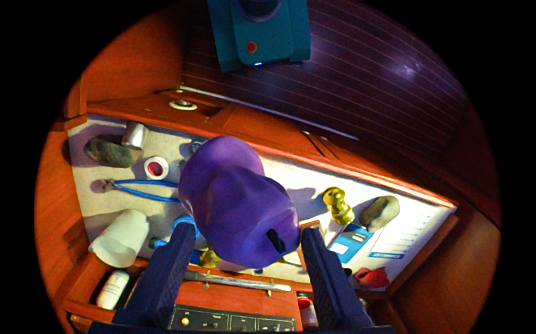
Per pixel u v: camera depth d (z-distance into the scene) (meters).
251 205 0.116
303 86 1.131
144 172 0.474
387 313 0.755
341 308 0.091
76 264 0.526
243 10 0.723
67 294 0.449
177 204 0.530
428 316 0.640
